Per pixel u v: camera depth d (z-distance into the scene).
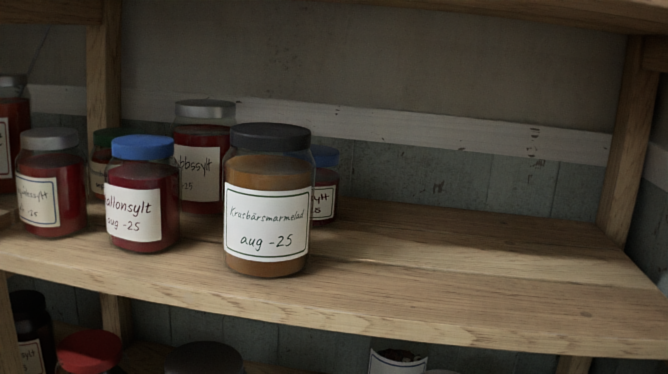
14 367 0.522
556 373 0.740
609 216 0.631
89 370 0.538
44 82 0.756
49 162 0.496
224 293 0.422
